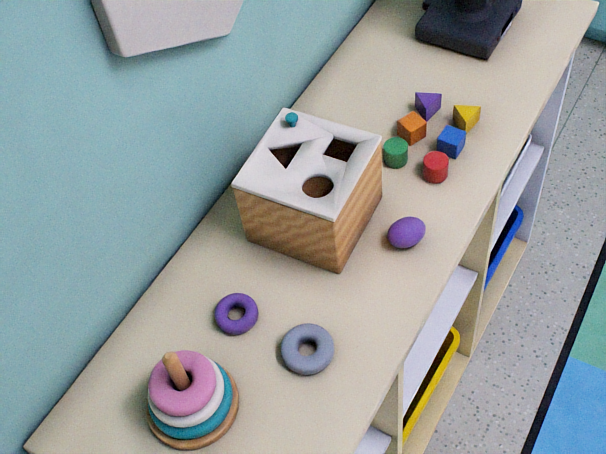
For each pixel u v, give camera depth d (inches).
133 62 34.02
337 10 50.13
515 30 51.06
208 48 38.74
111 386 38.34
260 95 45.25
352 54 51.31
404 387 52.06
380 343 38.22
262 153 39.93
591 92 88.80
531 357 69.83
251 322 38.99
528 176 61.83
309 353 38.30
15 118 29.15
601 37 93.32
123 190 36.84
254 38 42.29
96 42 31.50
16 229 31.40
